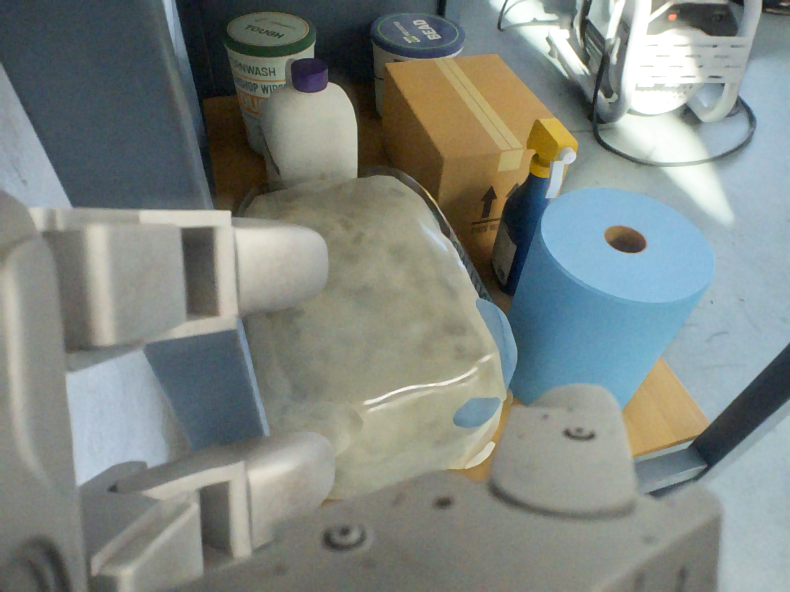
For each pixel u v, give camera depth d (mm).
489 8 2079
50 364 58
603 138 1509
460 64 982
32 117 149
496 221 913
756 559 782
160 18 153
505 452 60
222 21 1125
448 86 925
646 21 1331
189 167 174
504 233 815
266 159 879
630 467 56
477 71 968
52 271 64
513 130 844
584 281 549
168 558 102
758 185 1402
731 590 752
